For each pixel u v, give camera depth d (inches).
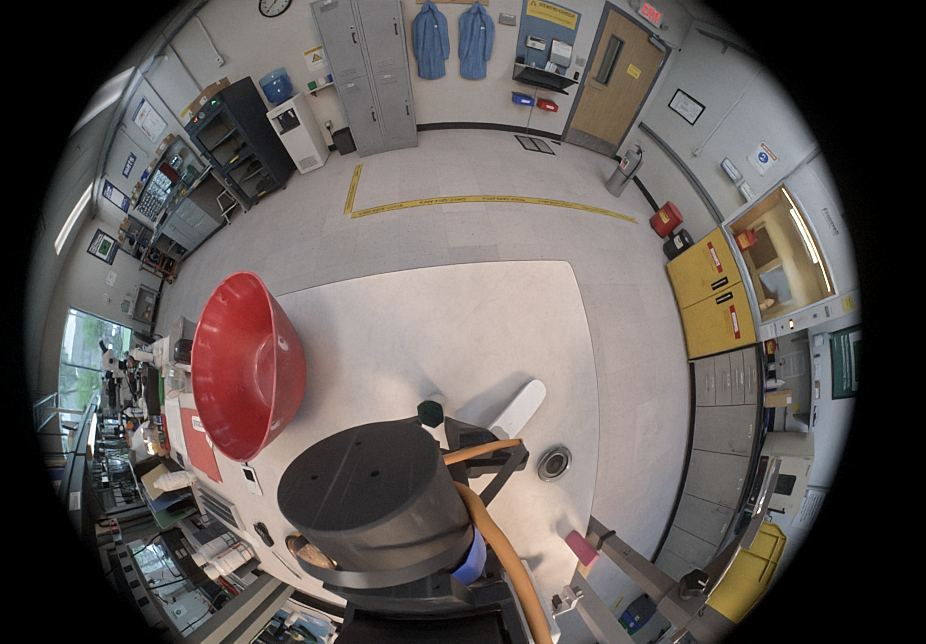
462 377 12.75
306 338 13.55
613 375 42.39
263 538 8.13
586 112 43.97
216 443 6.27
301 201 58.83
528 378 12.59
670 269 45.35
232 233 59.84
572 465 11.00
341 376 12.91
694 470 23.18
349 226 53.81
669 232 47.49
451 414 12.27
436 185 56.47
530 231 51.77
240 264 54.26
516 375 12.67
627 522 29.28
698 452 24.73
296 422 12.17
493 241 51.04
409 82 33.22
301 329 13.71
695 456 25.51
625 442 37.72
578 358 12.73
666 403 38.68
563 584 7.04
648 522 26.67
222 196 52.92
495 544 2.03
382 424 3.28
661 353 42.59
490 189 55.72
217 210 52.70
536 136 66.70
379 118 46.32
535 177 57.68
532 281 14.03
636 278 48.42
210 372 8.91
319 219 55.47
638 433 37.81
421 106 53.60
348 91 31.50
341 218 54.82
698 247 28.45
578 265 49.30
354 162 62.51
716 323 25.46
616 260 49.82
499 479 4.91
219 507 8.59
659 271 49.17
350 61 20.02
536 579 7.89
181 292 56.02
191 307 52.38
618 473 35.55
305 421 12.20
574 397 12.15
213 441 6.19
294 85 25.13
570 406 12.03
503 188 55.88
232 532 7.73
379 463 2.20
